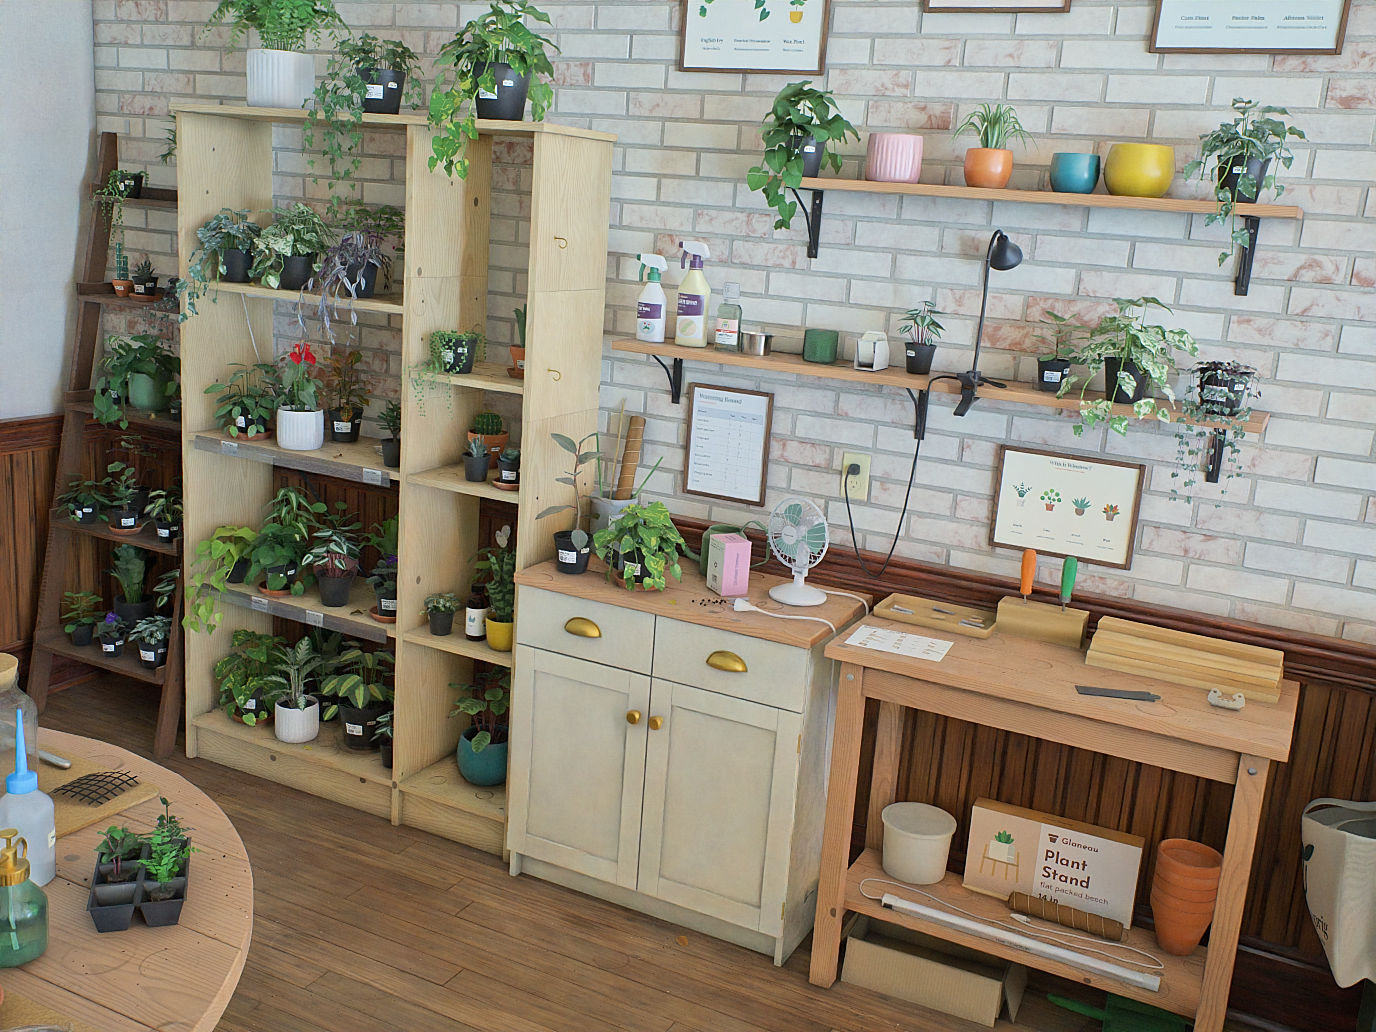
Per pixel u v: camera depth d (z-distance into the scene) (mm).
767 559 3270
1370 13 2613
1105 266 2914
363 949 3048
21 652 4256
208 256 3699
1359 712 2825
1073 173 2754
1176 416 2708
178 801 1768
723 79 3236
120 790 1774
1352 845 2577
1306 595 2843
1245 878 2563
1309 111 2690
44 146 4061
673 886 3171
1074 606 3039
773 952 3135
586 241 3309
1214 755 2561
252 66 3496
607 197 3365
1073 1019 2987
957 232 3044
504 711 3544
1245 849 2554
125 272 4091
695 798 3110
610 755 3198
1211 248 2810
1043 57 2896
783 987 3023
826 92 2929
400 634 3511
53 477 4264
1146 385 2864
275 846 3481
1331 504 2791
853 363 3167
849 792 2917
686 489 3463
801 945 3196
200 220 3654
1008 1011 2995
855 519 3276
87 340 4130
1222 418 2637
